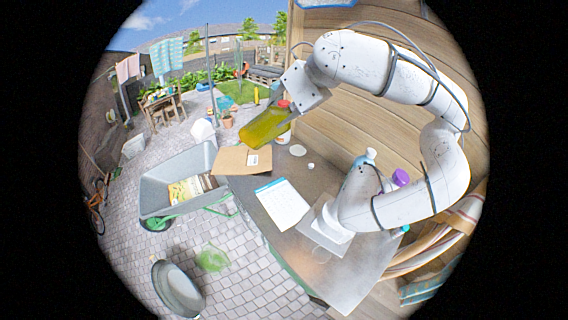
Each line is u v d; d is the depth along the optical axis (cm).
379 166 50.3
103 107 133.2
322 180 64.0
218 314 54.2
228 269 92.0
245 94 398.0
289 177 64.7
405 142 37.9
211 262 93.9
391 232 41.8
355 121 52.8
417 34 17.5
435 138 13.9
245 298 72.8
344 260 36.8
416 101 11.9
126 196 118.5
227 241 113.1
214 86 500.0
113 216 84.8
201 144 125.9
